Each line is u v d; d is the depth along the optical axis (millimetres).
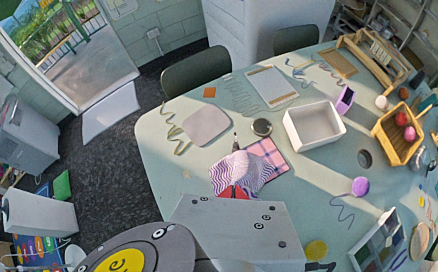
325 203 473
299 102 613
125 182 1272
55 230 864
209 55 689
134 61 1542
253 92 646
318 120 575
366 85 624
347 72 647
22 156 956
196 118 623
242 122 602
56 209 980
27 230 622
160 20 1300
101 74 1849
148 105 1531
